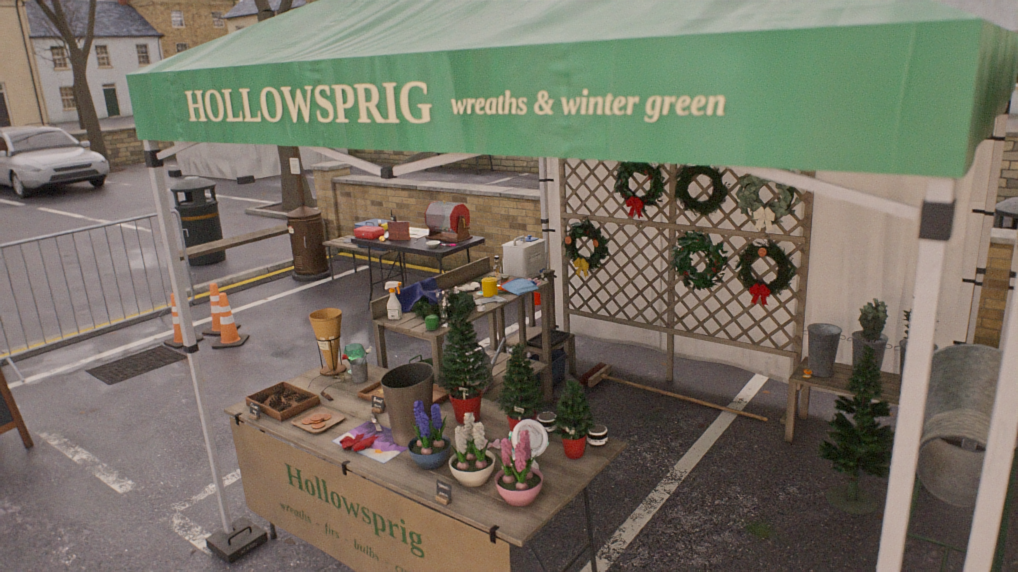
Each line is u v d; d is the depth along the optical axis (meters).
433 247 6.161
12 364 5.602
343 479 2.858
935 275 1.288
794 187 4.174
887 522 1.465
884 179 3.982
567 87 1.632
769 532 3.405
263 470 3.249
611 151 1.607
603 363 5.262
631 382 4.979
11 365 5.598
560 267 5.543
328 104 2.140
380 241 6.494
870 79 1.254
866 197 1.331
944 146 1.212
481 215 7.489
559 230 5.450
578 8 1.934
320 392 3.474
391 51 2.006
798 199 4.173
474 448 2.585
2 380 4.442
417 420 2.764
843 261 4.231
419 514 2.606
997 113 2.211
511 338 5.159
